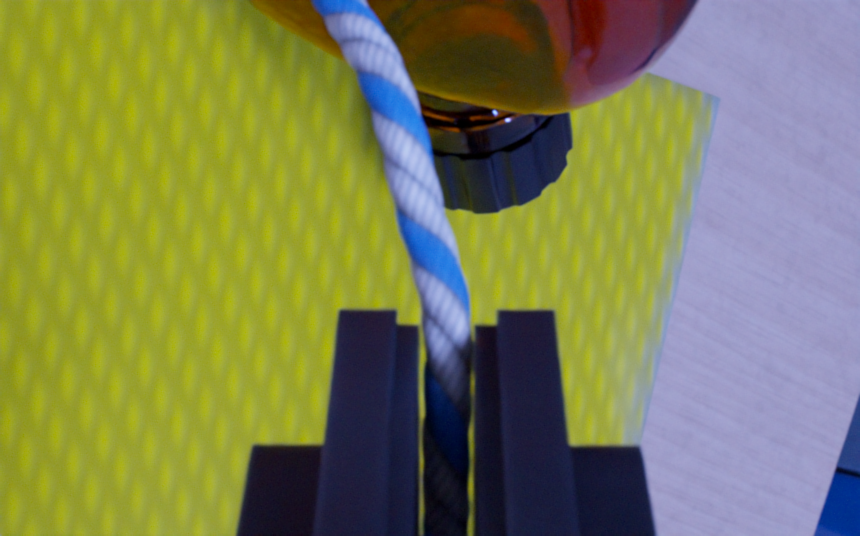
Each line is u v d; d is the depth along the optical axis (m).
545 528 0.140
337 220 0.362
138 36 0.333
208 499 0.353
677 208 0.414
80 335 0.333
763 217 0.431
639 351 0.412
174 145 0.340
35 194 0.325
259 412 0.357
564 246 0.396
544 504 0.142
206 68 0.342
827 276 0.446
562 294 0.397
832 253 0.446
